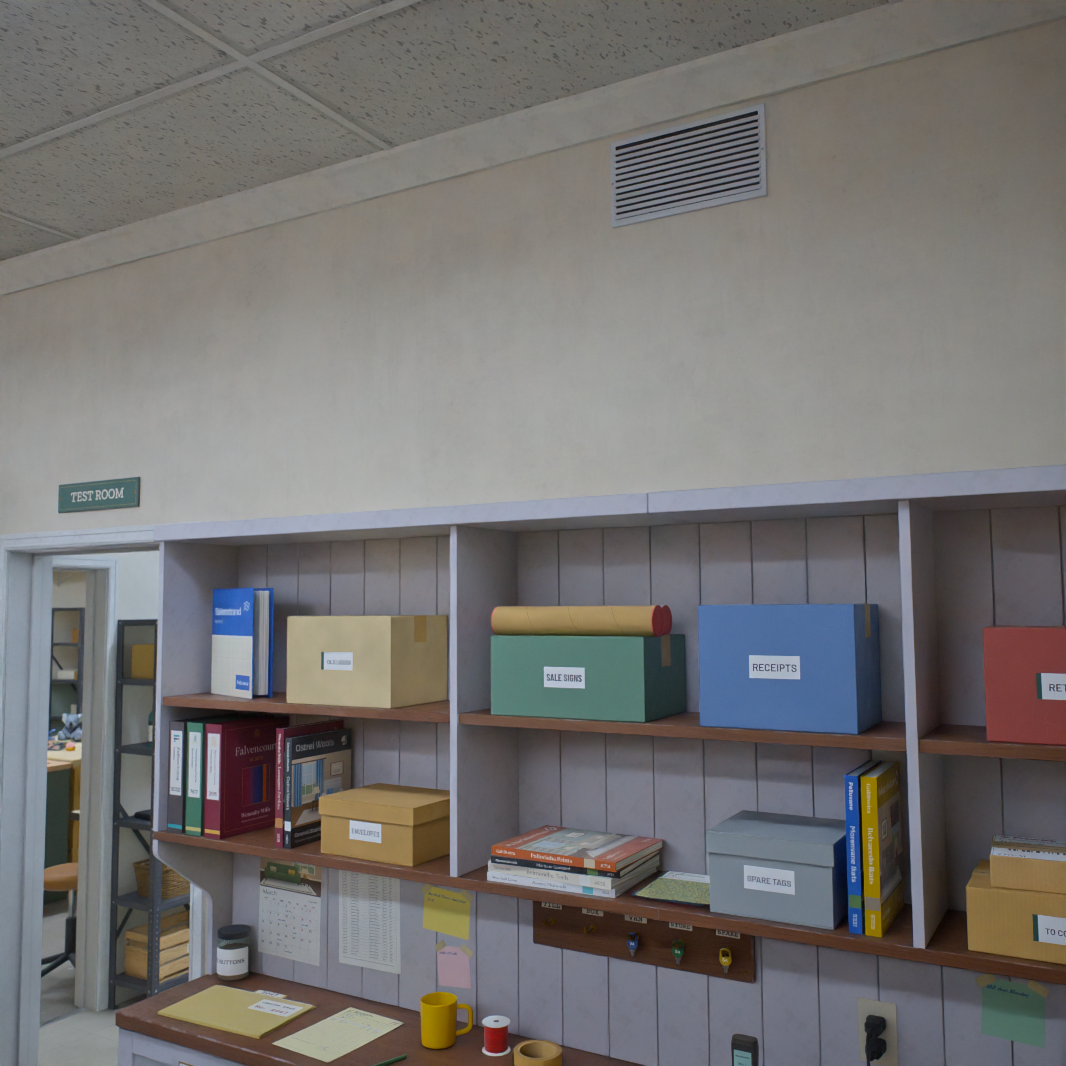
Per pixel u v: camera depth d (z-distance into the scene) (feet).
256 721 8.326
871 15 6.445
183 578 8.582
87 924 15.546
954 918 5.820
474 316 8.104
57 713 31.351
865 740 5.541
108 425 10.275
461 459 8.079
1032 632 5.225
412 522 7.073
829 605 5.722
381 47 6.851
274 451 9.102
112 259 10.328
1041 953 5.112
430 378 8.283
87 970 15.479
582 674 6.466
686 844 6.838
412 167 8.381
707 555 6.894
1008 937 5.191
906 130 6.510
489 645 7.255
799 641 5.791
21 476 10.945
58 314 10.802
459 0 6.326
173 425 9.791
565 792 7.318
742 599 6.752
